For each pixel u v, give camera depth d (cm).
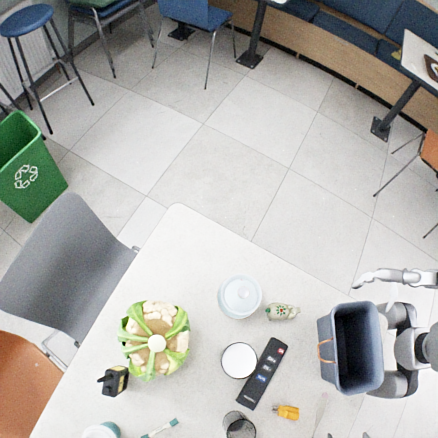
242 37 237.5
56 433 52.9
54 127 173.2
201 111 192.3
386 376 76.1
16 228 143.2
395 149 206.7
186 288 72.1
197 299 71.4
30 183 126.0
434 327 62.9
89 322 91.5
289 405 63.5
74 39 192.6
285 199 172.9
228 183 172.0
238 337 69.0
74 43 195.3
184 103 193.5
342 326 72.6
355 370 64.5
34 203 137.7
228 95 202.0
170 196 163.8
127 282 70.6
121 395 59.6
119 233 151.4
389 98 214.6
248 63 220.1
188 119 187.9
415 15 170.0
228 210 165.0
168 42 221.9
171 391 61.8
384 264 164.9
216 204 165.5
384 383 75.5
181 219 79.3
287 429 61.0
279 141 190.4
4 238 139.7
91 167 164.6
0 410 72.7
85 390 58.6
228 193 169.3
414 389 70.7
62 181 148.7
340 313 66.7
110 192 159.8
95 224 87.8
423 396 134.0
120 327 56.6
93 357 62.1
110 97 188.6
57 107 180.3
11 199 119.8
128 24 229.4
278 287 75.3
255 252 78.3
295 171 182.2
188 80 203.8
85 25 193.3
